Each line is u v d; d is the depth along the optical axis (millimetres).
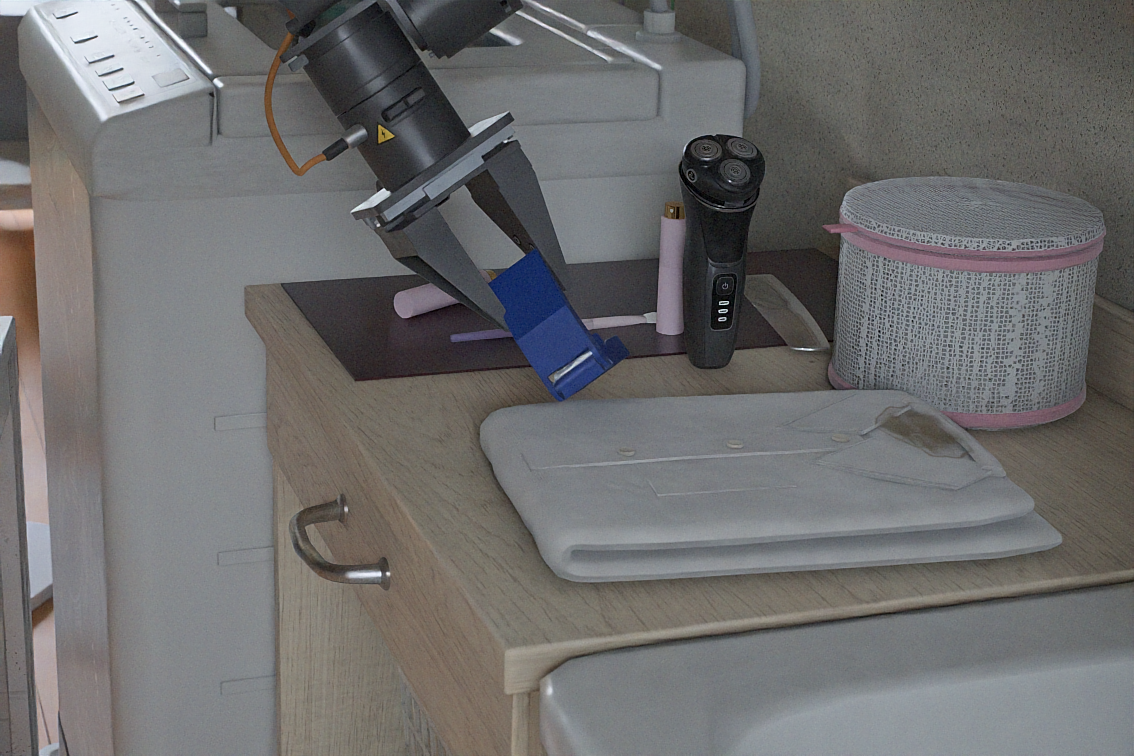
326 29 1252
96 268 1691
